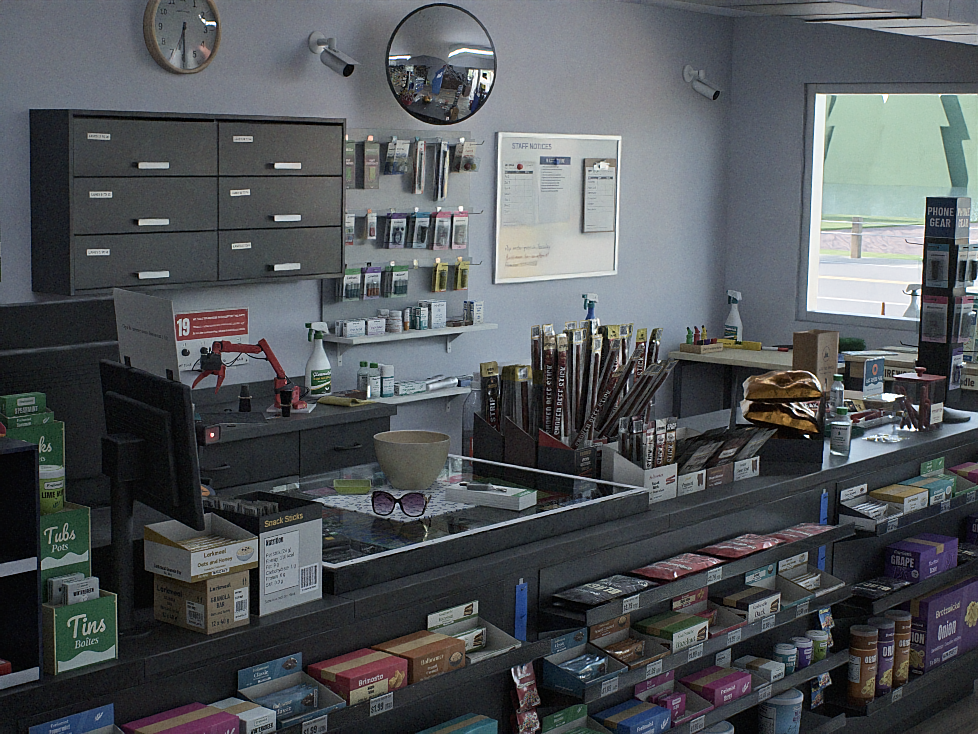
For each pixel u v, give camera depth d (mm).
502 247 6909
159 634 2905
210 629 2910
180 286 5381
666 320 7918
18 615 2657
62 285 5076
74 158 5020
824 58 7820
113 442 2840
